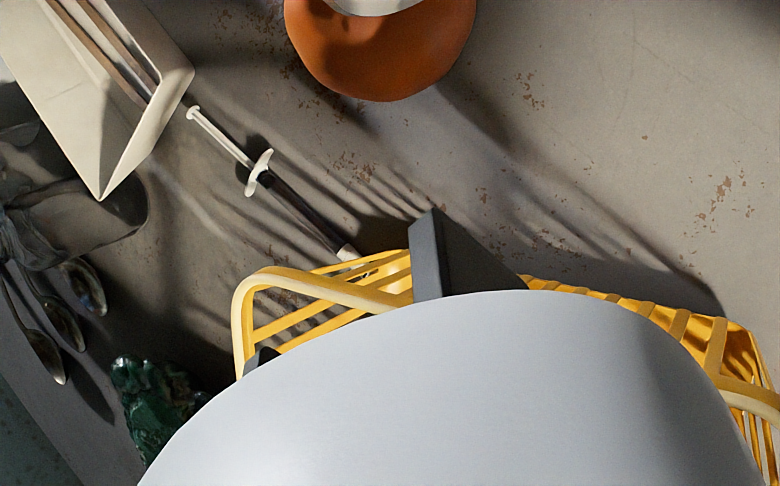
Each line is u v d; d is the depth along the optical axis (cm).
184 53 30.1
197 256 33.8
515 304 5.2
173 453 5.7
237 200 31.1
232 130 30.0
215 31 28.7
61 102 32.5
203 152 31.3
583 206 22.7
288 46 27.0
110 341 40.9
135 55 31.7
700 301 21.5
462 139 24.3
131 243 36.5
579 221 22.9
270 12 26.9
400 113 25.3
